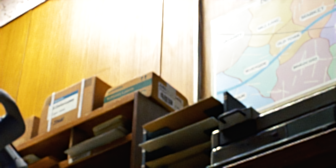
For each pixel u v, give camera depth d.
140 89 2.271
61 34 3.215
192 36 2.631
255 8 2.472
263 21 2.417
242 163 1.246
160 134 1.924
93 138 2.164
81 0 3.244
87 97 2.391
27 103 3.123
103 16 3.068
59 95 2.497
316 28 2.251
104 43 2.967
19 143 2.516
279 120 1.514
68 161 2.253
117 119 2.158
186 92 2.508
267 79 2.280
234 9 2.540
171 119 1.870
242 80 2.348
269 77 2.279
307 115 1.467
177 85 2.555
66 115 2.415
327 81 2.124
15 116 1.952
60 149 2.470
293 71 2.227
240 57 2.405
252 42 2.403
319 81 2.143
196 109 1.830
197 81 2.468
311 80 2.164
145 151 1.896
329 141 1.153
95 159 2.230
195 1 2.682
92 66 2.944
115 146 2.148
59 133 2.386
